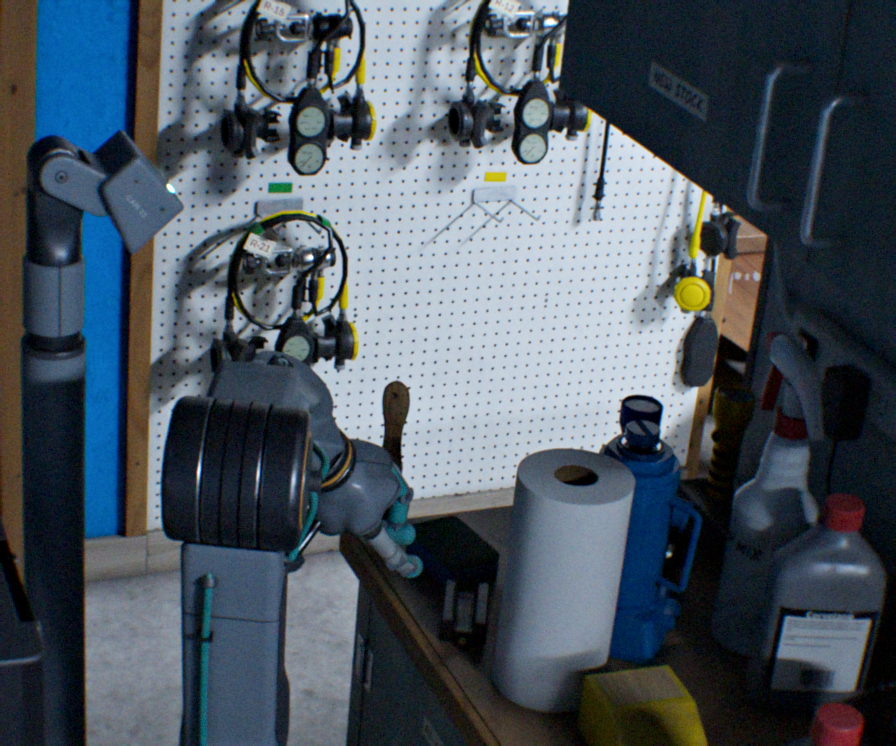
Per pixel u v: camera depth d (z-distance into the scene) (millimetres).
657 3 1740
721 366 4773
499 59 3474
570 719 1786
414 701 1991
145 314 3396
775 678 1804
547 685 1779
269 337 3540
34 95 3141
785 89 1552
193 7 3206
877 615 1781
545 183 3626
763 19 1573
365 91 3399
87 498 3531
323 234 3491
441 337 3685
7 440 3396
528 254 3680
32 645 1287
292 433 1252
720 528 2060
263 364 1383
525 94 3378
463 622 1903
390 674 2054
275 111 3271
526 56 3492
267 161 3384
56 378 1460
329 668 3405
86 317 3373
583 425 4030
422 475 3807
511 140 3557
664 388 3949
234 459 1242
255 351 3436
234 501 1242
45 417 1474
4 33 3075
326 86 3279
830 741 1421
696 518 1827
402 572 1750
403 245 3565
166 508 1247
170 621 3495
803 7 1515
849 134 1472
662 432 3997
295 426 1257
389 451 2018
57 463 1492
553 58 3407
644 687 1735
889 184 1428
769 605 1783
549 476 1739
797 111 1539
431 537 2015
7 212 3212
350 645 3479
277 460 1242
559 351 3806
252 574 1288
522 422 3846
